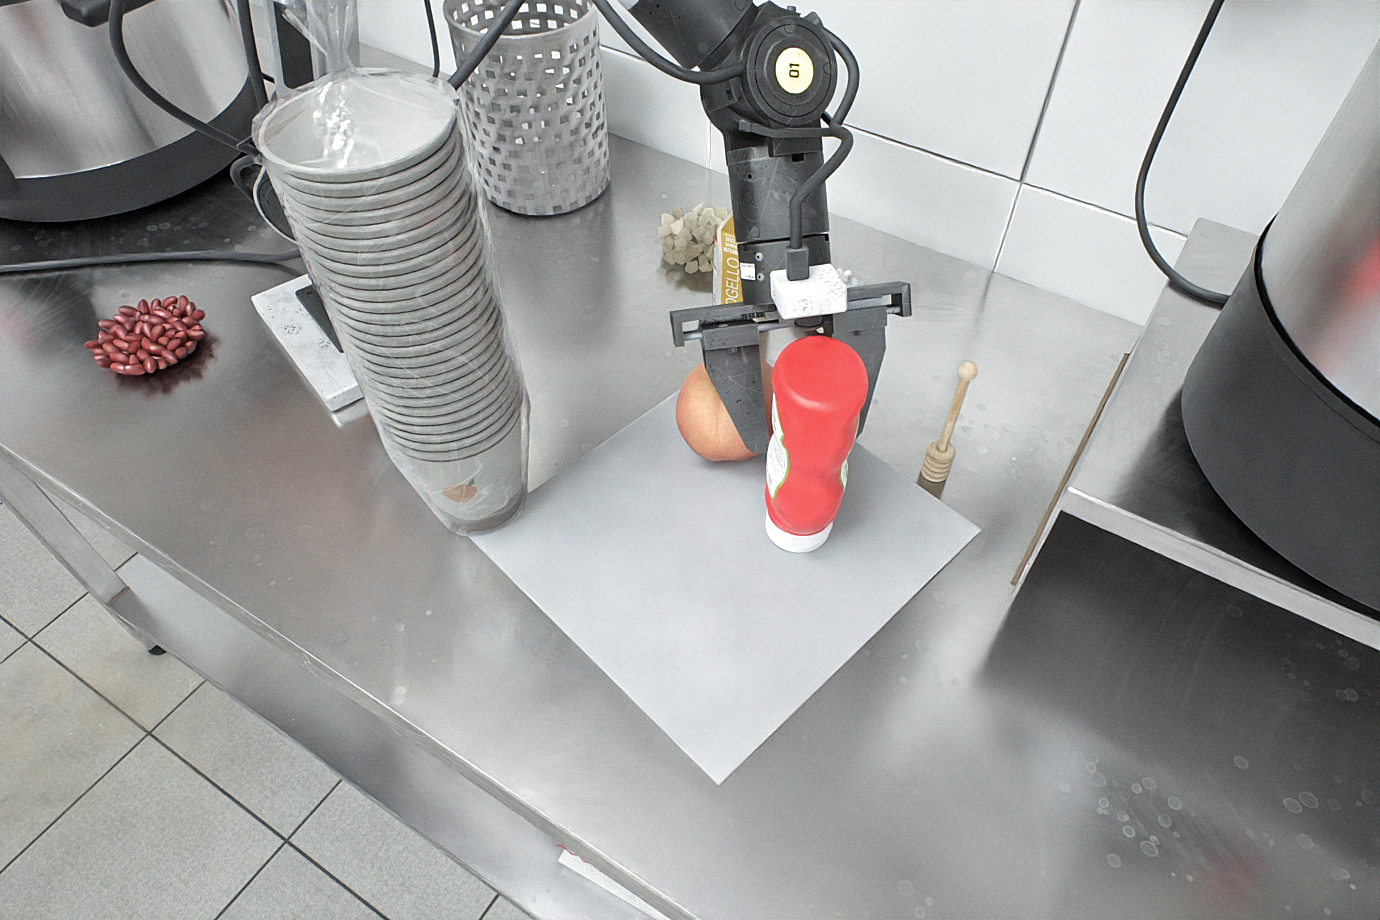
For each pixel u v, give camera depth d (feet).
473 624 1.957
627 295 2.625
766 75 1.671
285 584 2.019
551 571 2.032
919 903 1.611
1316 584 1.540
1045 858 1.659
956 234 2.711
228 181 2.969
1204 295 1.985
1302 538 1.466
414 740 1.901
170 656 4.900
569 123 2.640
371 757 3.979
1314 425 1.372
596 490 2.174
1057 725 1.817
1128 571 2.044
